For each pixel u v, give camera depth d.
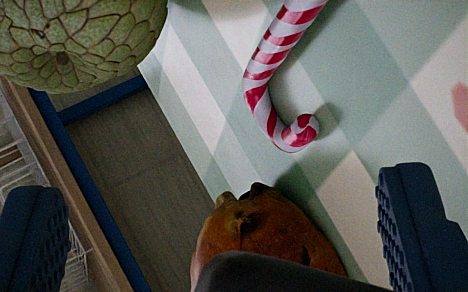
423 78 0.245
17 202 0.179
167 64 0.492
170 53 0.476
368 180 0.311
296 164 0.373
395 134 0.276
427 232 0.161
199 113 0.477
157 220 2.133
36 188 0.183
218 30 0.386
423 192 0.172
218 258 0.061
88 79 0.421
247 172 0.445
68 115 2.123
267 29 0.307
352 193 0.330
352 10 0.265
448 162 0.254
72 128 2.179
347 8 0.267
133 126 2.203
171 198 2.156
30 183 2.119
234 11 0.357
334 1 0.273
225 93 0.418
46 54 0.406
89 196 1.586
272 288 0.052
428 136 0.257
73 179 1.568
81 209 1.552
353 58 0.279
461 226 0.264
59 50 0.396
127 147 2.183
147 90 2.240
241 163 0.447
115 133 2.191
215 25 0.387
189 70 0.457
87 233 1.585
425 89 0.247
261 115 0.362
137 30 0.393
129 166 2.168
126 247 1.565
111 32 0.386
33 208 0.178
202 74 0.439
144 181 2.161
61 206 0.189
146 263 2.095
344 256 0.370
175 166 2.184
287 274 0.053
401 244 0.161
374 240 0.332
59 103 2.196
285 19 0.284
